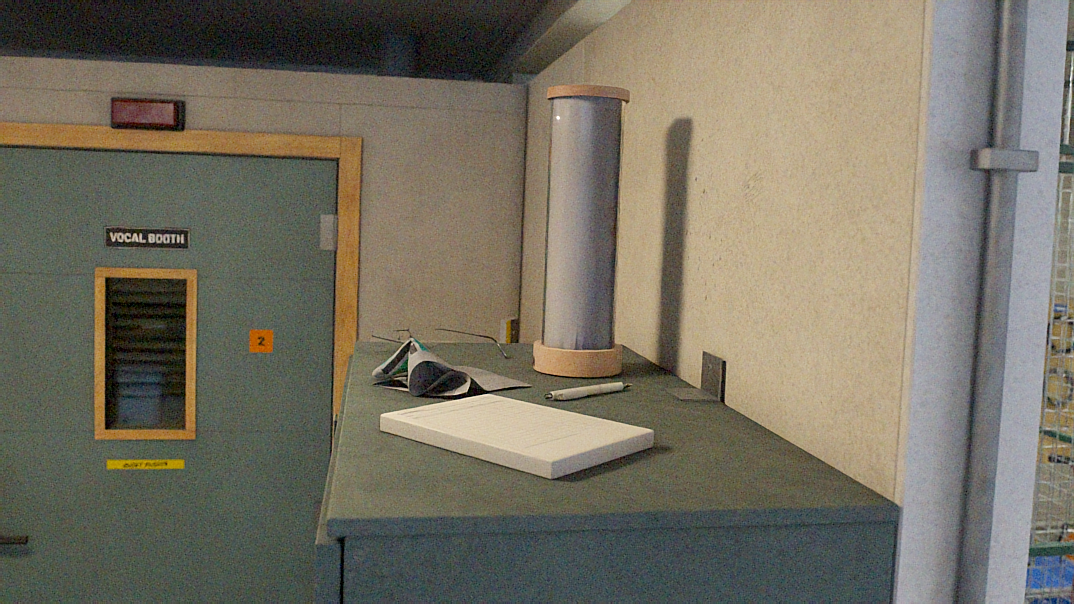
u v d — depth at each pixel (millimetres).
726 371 1060
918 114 693
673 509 666
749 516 674
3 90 2286
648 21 1407
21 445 2354
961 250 694
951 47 680
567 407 997
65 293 2348
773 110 951
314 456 2495
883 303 735
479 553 643
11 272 2321
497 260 2548
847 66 801
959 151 688
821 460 816
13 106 2293
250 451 2463
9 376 2337
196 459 2439
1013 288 705
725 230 1075
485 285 2547
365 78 2448
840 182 809
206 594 2468
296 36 3340
